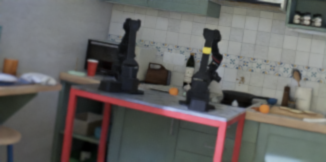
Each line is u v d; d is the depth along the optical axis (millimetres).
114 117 3087
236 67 3478
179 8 3320
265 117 2769
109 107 3005
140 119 3037
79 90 2585
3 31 2644
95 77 3286
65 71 3305
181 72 3600
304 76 3325
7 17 2665
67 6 3243
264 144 2776
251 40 3469
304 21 3099
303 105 3164
